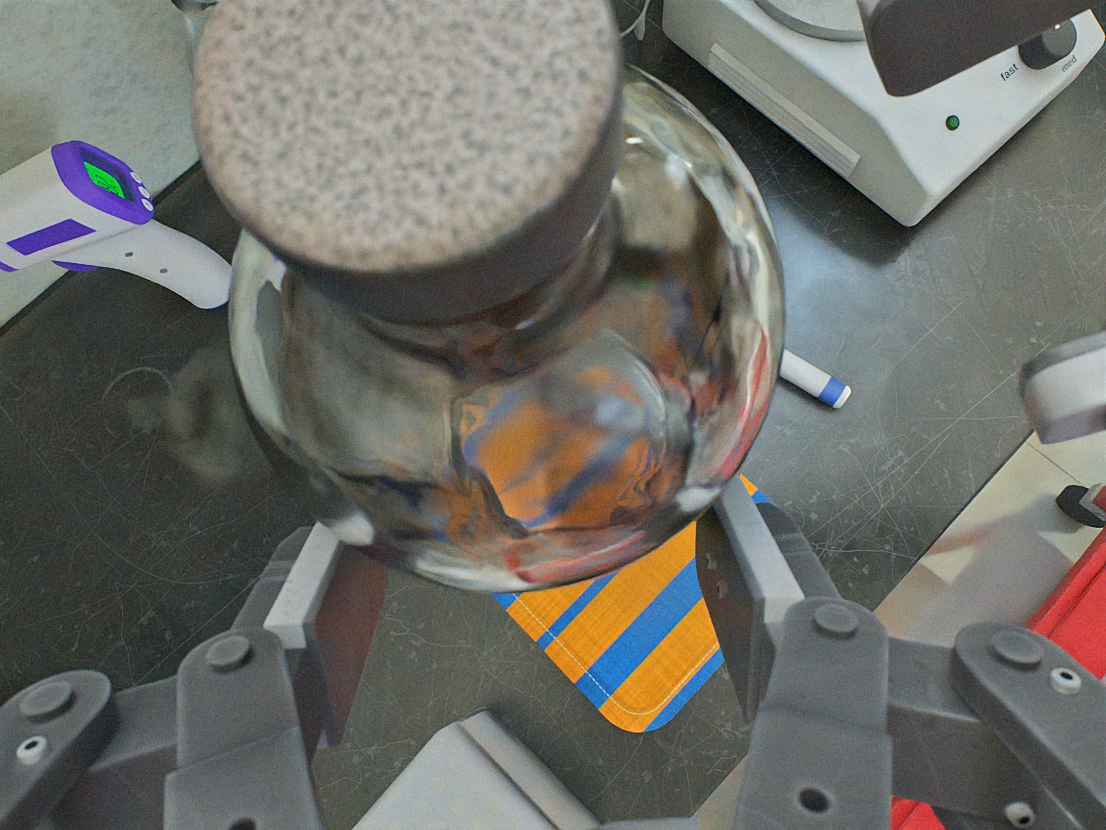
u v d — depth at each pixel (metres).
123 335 0.509
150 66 0.473
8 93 0.425
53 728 0.083
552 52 0.050
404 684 0.427
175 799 0.067
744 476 0.441
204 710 0.084
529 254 0.052
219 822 0.065
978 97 0.427
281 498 0.466
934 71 0.103
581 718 0.413
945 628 1.123
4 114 0.431
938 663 0.091
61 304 0.521
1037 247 0.463
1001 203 0.474
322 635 0.102
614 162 0.055
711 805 1.088
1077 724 0.076
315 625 0.099
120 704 0.092
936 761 0.087
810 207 0.486
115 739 0.087
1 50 0.408
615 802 0.400
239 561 0.457
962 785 0.087
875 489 0.432
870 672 0.084
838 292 0.468
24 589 0.466
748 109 0.511
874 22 0.092
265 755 0.071
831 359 0.456
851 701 0.080
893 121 0.417
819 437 0.444
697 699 0.410
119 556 0.466
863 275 0.469
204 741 0.080
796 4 0.431
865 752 0.068
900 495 0.430
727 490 0.125
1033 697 0.079
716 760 0.401
